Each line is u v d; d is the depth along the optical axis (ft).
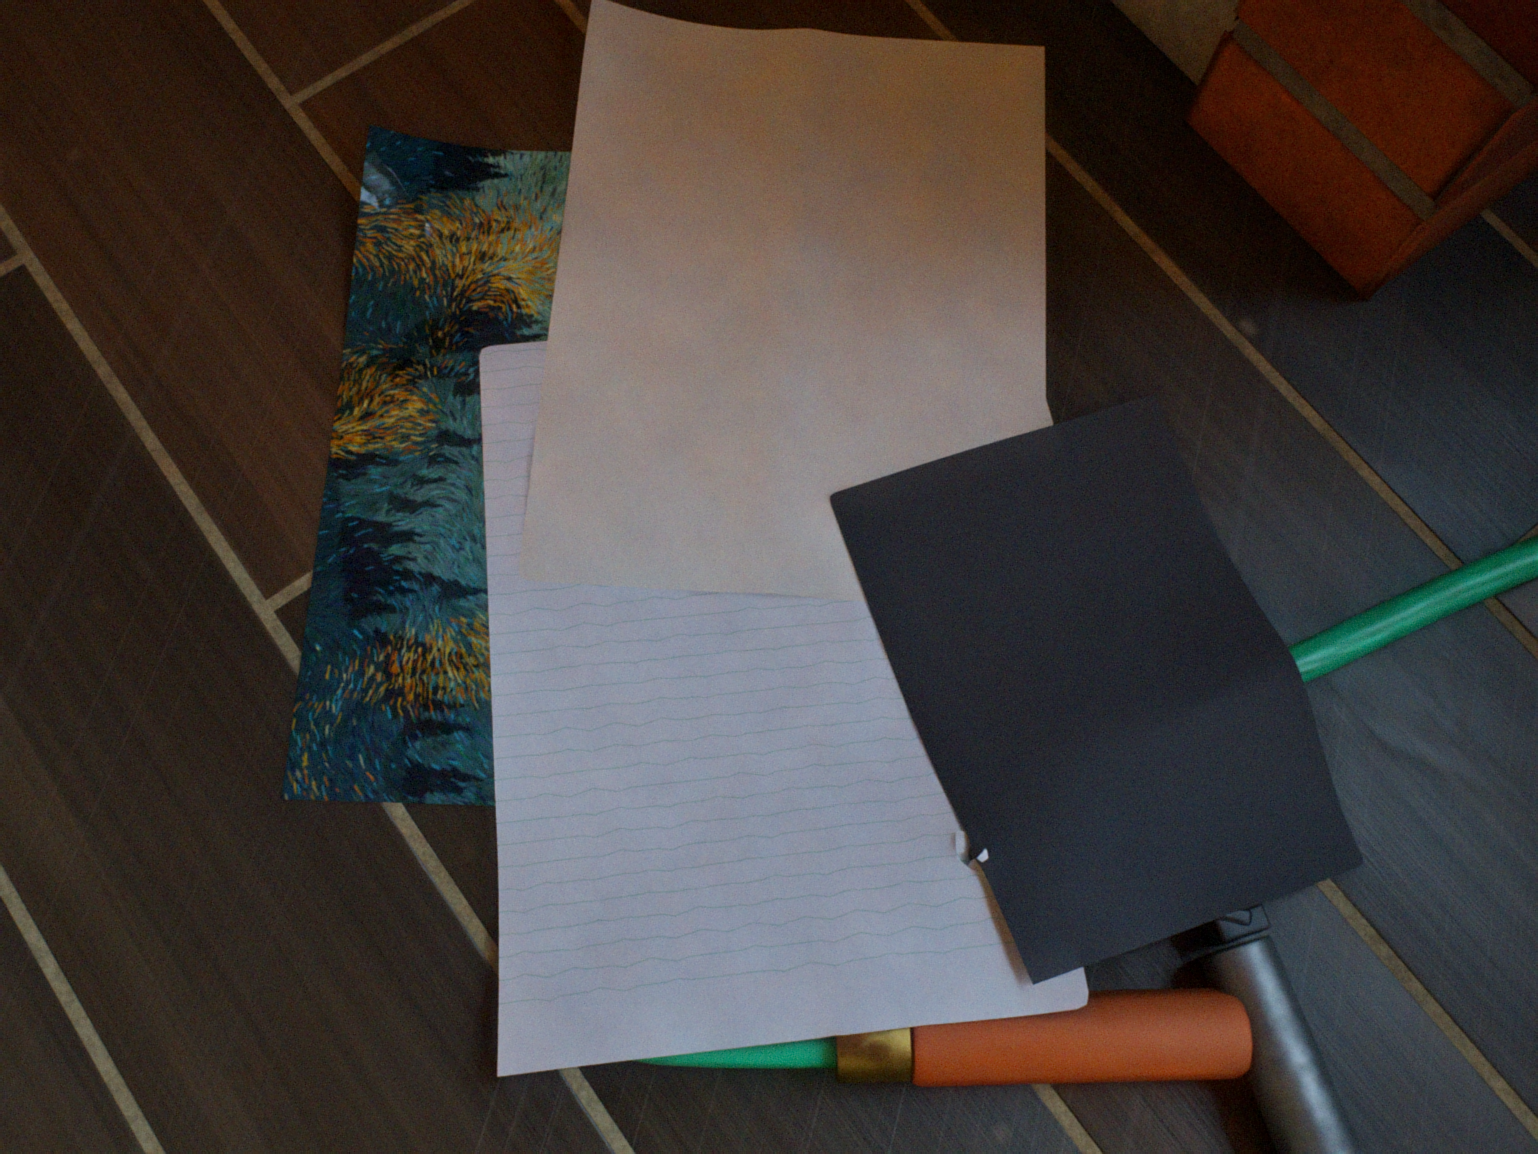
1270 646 1.732
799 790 1.691
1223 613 1.768
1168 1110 1.599
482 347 1.911
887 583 1.796
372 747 1.730
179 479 1.851
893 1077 1.543
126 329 1.921
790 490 1.831
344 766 1.722
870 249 1.962
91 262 1.955
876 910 1.602
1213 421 1.883
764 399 1.874
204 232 1.971
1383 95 1.681
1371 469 1.863
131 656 1.769
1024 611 1.781
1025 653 1.757
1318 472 1.860
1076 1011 1.547
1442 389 1.900
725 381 1.889
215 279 1.947
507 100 2.047
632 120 2.033
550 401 1.879
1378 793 1.719
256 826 1.699
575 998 1.590
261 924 1.661
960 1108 1.598
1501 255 1.969
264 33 2.083
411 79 2.058
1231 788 1.679
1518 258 1.968
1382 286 1.952
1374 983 1.646
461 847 1.693
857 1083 1.606
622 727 1.736
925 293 1.940
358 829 1.699
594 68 2.035
